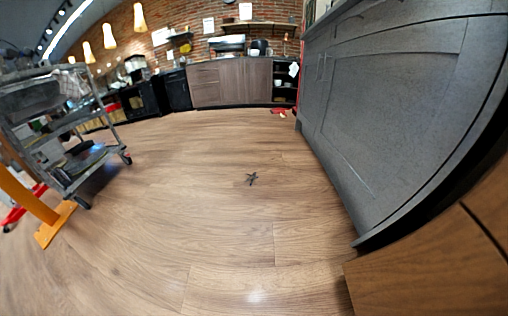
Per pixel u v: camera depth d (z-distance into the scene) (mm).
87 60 891
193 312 185
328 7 749
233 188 606
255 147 934
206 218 462
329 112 556
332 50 420
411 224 333
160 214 445
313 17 1083
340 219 445
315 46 578
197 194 563
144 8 977
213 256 340
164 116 1973
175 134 1189
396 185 210
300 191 589
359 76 315
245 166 750
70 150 448
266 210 506
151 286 211
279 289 260
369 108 300
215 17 1391
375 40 200
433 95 108
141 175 645
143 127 1536
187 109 2074
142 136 1217
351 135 406
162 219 427
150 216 427
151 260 281
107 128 1899
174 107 1980
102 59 1302
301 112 989
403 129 193
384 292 96
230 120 1476
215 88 1742
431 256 55
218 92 1779
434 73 93
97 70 1407
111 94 1763
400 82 177
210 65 1505
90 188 472
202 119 1573
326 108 576
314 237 396
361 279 156
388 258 118
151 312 148
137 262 257
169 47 1606
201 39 1617
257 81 1705
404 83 167
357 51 283
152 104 1732
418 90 137
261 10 1360
